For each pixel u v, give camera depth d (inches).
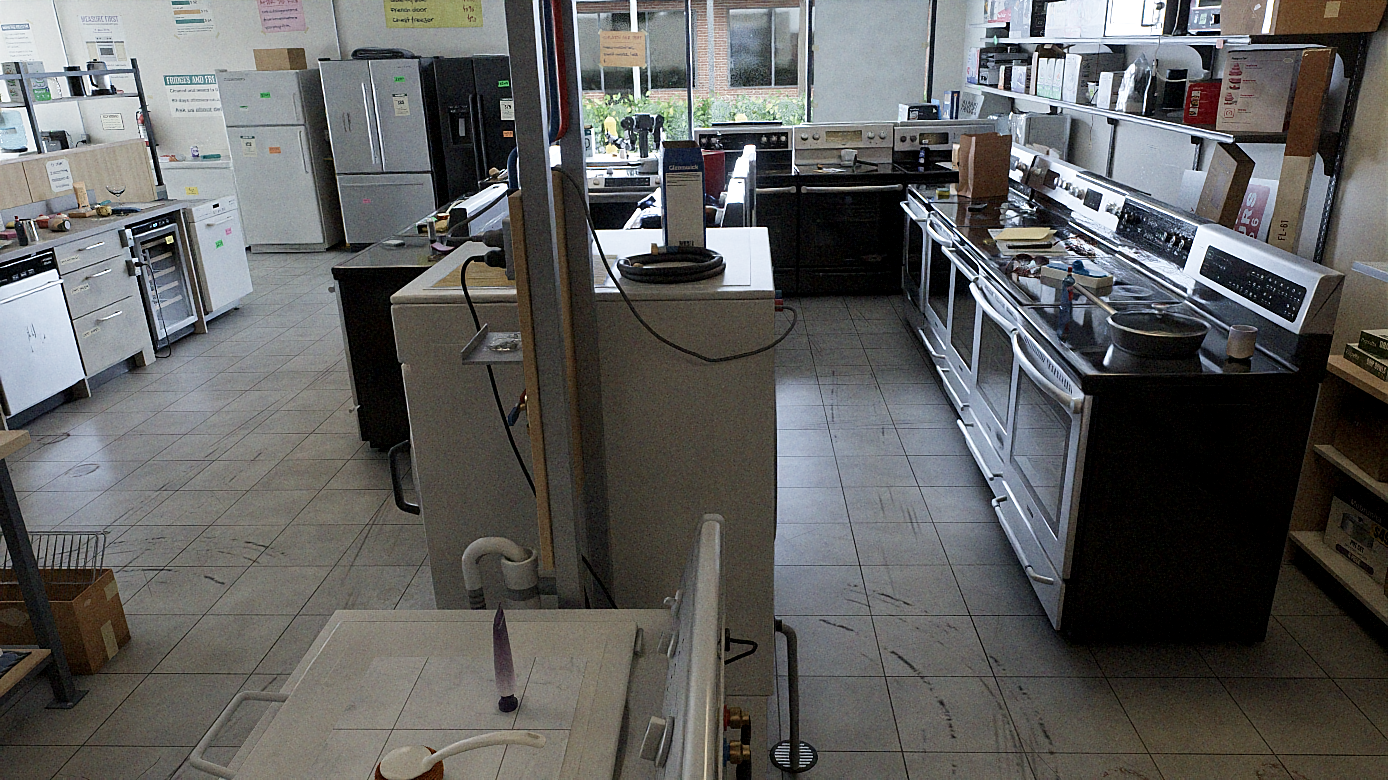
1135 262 153.44
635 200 272.61
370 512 158.77
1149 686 111.61
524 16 52.68
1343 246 150.26
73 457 183.88
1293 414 106.80
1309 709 107.15
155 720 110.43
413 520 155.68
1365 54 144.52
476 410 78.13
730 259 84.08
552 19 65.20
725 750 57.26
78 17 367.05
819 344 239.61
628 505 80.57
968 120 291.56
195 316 260.08
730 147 289.71
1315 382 105.46
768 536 81.05
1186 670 114.22
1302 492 133.43
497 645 51.76
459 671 57.17
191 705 112.82
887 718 107.54
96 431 196.37
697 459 78.78
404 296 75.13
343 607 131.86
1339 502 128.72
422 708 54.05
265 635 125.99
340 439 188.97
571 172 68.77
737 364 75.72
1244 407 106.80
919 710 108.68
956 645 120.06
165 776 101.81
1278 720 105.59
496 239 62.96
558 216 67.54
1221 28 154.67
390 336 173.47
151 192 278.09
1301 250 161.56
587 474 77.20
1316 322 103.03
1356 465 124.26
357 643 60.29
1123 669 114.70
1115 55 218.55
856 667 116.39
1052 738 103.81
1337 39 144.53
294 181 354.63
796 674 91.64
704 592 53.40
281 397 212.90
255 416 202.16
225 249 272.23
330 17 363.43
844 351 233.74
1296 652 116.96
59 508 163.17
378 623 62.45
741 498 79.85
